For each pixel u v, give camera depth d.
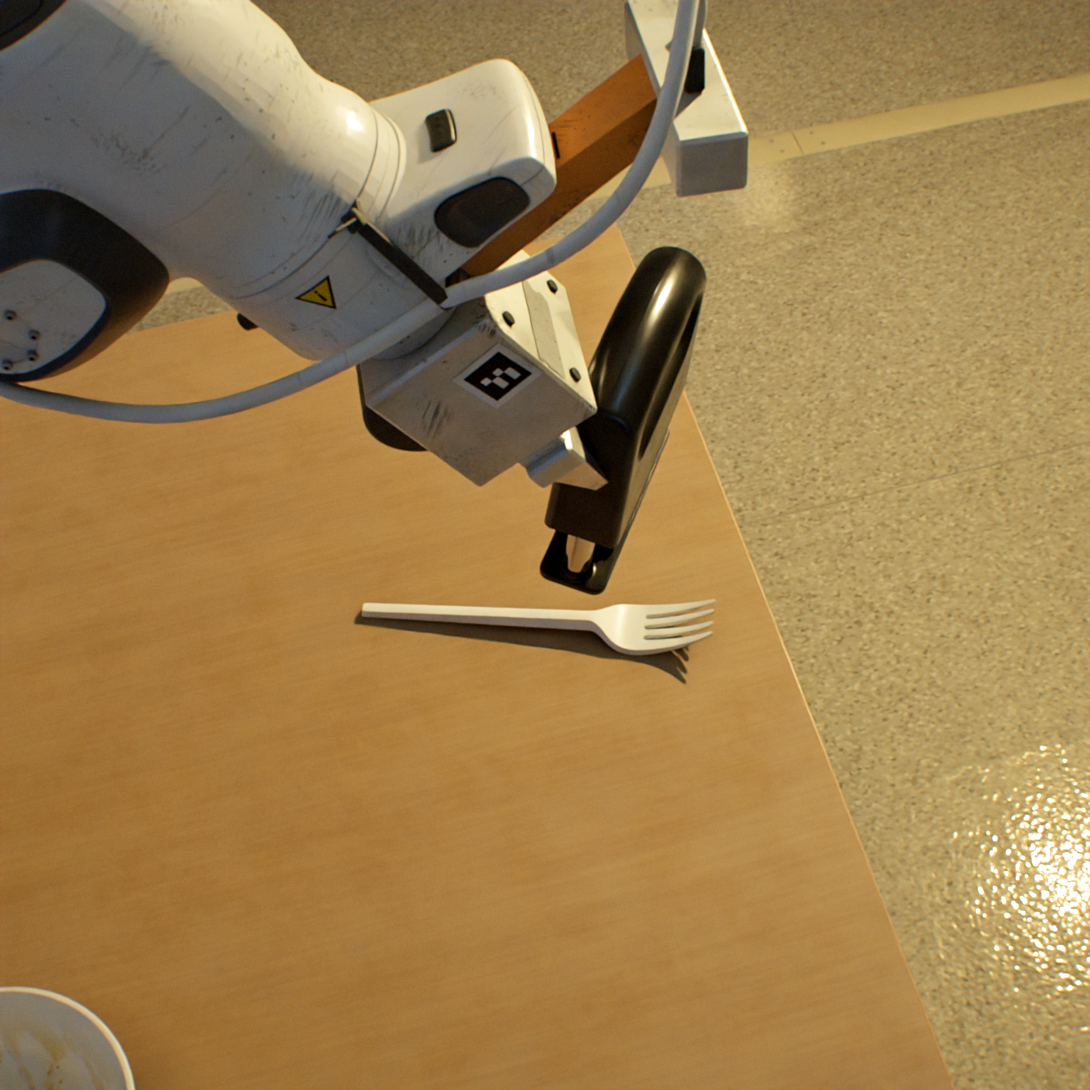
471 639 1.086
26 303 0.590
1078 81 2.487
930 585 1.972
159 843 1.015
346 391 1.222
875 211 2.351
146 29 0.533
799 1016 0.920
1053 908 1.720
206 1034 0.940
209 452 1.198
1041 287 2.241
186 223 0.578
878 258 2.295
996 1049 1.637
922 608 1.953
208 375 1.242
